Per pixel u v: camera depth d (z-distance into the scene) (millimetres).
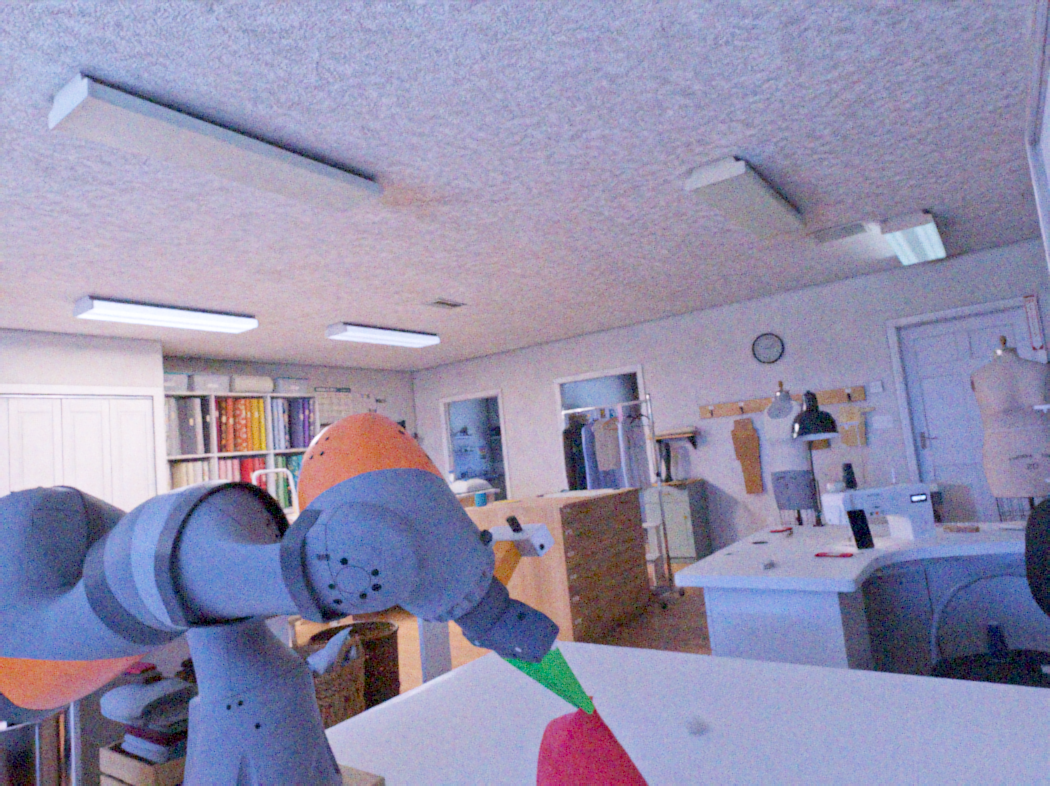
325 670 2182
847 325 6225
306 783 1014
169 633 640
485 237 4100
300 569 533
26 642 628
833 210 4240
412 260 4415
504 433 8522
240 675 1023
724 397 6888
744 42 2323
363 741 1296
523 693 1471
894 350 5982
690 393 7103
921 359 5949
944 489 5822
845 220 4474
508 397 8521
